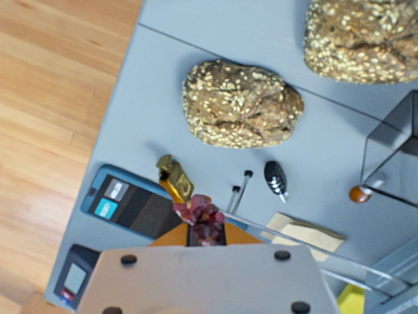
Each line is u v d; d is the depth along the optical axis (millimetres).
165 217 690
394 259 619
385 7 389
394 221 603
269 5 441
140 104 563
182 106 551
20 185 2085
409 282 558
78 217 763
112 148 629
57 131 1782
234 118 491
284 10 441
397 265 605
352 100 492
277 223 655
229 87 485
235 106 487
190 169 623
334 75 440
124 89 553
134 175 652
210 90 489
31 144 1871
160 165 588
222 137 514
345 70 426
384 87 473
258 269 191
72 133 1770
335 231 643
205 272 189
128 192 669
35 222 2273
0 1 1431
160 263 197
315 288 177
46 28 1462
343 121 513
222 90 487
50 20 1438
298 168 577
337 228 638
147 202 675
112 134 610
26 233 2366
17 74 1625
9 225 2349
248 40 471
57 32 1463
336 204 606
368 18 393
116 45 1446
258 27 459
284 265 194
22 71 1610
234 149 579
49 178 2000
